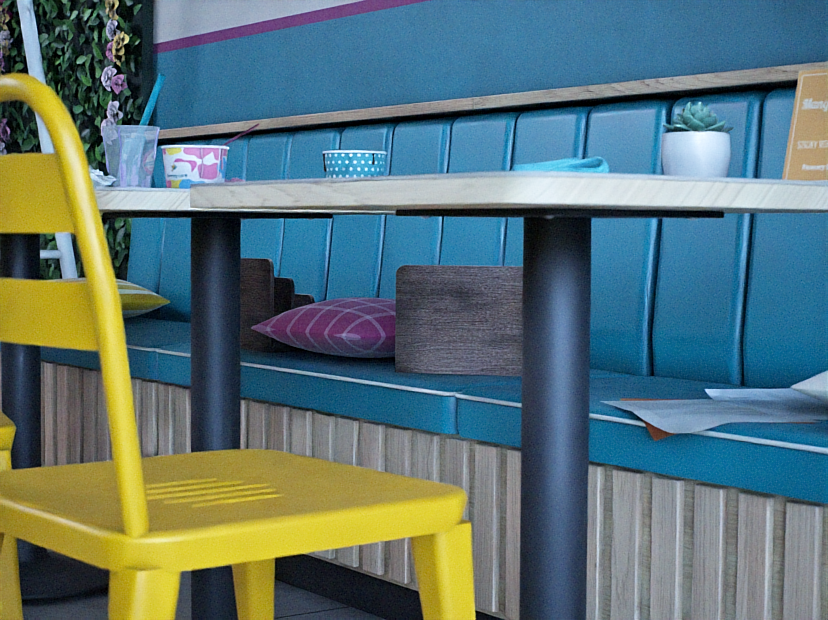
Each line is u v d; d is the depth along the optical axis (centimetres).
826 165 171.8
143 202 201.5
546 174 135.0
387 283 342.3
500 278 271.6
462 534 150.9
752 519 203.1
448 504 148.5
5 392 306.0
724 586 208.5
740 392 238.4
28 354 305.5
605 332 284.9
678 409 219.1
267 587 178.8
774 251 253.8
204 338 239.4
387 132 347.7
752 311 256.6
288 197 163.7
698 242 267.7
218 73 427.5
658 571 217.4
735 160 262.2
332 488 157.0
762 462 199.1
